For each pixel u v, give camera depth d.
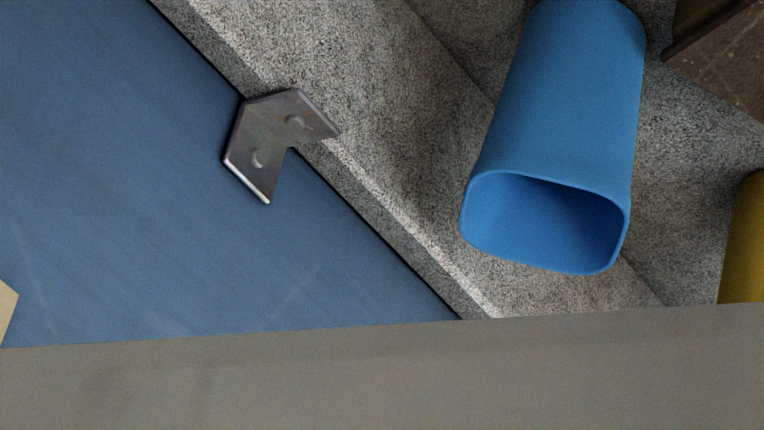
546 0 0.784
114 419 0.063
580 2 0.773
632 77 0.762
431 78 0.824
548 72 0.755
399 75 0.806
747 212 0.840
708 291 0.946
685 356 0.062
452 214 0.826
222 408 0.063
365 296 0.809
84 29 0.696
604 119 0.743
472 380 0.063
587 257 0.777
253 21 0.735
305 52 0.758
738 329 0.064
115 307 0.693
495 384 0.062
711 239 0.907
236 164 0.745
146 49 0.720
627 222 0.735
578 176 0.726
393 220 0.800
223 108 0.751
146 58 0.720
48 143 0.676
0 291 0.644
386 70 0.799
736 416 0.058
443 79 0.831
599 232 0.778
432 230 0.813
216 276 0.737
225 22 0.722
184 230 0.726
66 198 0.680
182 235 0.725
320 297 0.785
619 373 0.062
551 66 0.756
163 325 0.711
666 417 0.059
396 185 0.796
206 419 0.062
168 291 0.715
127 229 0.702
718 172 0.861
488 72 0.846
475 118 0.848
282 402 0.063
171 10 0.719
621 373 0.062
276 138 0.766
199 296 0.728
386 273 0.822
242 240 0.751
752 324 0.065
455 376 0.063
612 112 0.746
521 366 0.063
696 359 0.062
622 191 0.730
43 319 0.665
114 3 0.709
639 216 0.907
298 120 0.748
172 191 0.723
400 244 0.815
